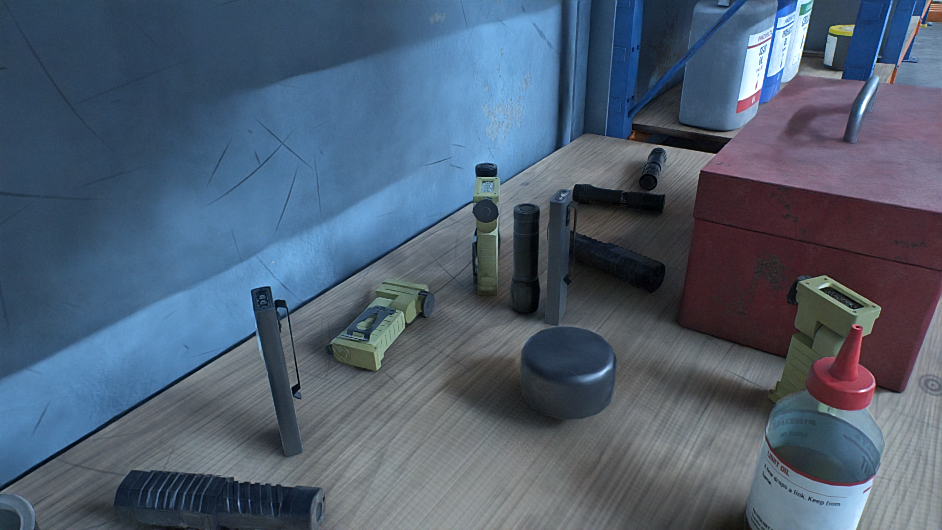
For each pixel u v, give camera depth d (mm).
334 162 766
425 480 500
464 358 633
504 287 748
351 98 762
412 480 500
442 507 477
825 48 1971
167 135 585
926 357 619
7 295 510
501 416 560
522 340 657
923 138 650
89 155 534
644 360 624
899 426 540
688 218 898
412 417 562
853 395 366
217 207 647
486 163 771
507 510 474
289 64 676
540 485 493
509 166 1115
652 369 612
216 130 625
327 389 597
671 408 564
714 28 1190
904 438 528
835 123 700
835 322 490
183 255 629
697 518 464
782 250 579
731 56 1257
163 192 596
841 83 845
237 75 629
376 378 609
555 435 539
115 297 583
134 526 470
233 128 640
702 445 526
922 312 537
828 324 497
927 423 543
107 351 590
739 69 1268
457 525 463
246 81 639
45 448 566
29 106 489
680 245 829
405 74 831
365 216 836
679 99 1552
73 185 529
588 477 499
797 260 576
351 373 617
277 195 707
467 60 935
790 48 1608
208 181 631
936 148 624
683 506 473
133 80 548
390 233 888
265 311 460
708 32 1200
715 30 1193
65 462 527
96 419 598
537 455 520
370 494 489
